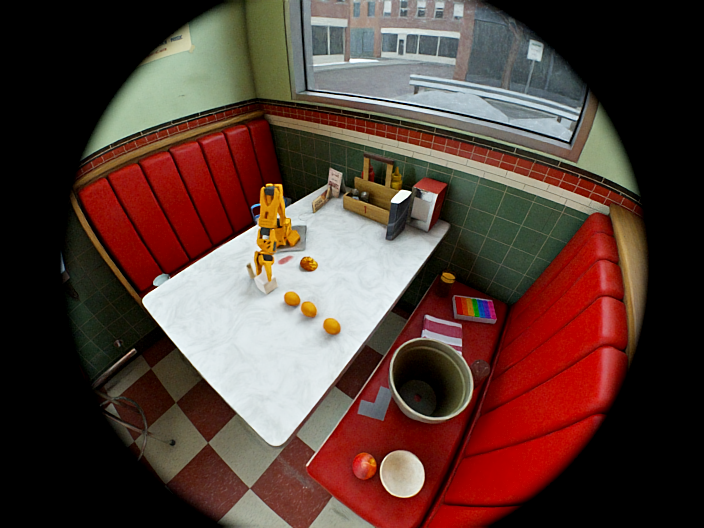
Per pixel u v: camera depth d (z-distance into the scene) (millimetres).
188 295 814
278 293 830
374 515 623
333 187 1281
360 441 771
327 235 1061
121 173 928
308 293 832
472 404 856
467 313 1097
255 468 1048
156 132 1052
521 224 960
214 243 1414
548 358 581
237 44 1155
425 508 634
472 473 581
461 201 1059
